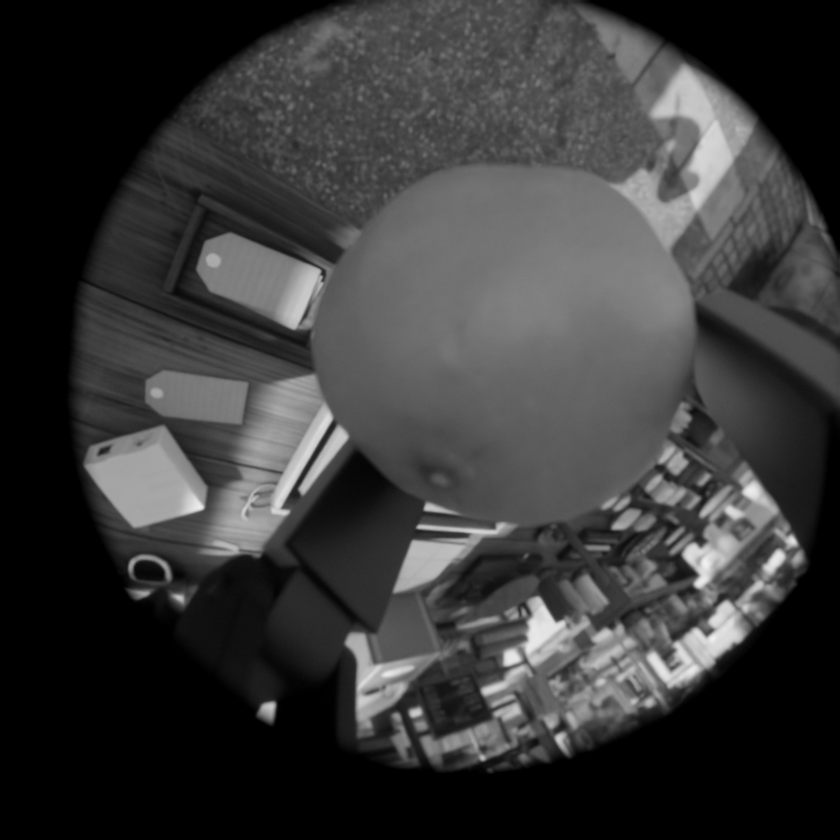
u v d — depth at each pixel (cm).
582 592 114.5
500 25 85.0
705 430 253.8
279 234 25.7
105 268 22.3
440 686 213.8
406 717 184.2
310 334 31.5
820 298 186.9
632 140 121.6
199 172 22.4
